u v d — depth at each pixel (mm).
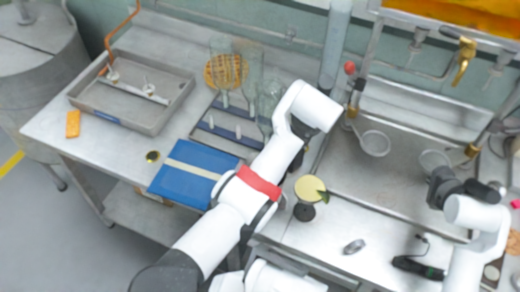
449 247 1074
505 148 1297
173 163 1221
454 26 771
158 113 1355
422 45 1225
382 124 1341
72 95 1373
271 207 784
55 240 1962
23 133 1300
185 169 1209
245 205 781
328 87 798
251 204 780
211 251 709
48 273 1858
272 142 817
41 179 2185
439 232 1081
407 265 1012
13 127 1649
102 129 1315
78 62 1627
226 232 745
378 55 1323
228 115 1357
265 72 1506
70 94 1362
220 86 1427
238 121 1341
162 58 1548
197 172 1203
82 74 1483
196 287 641
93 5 1752
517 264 1048
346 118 1293
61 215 2049
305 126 865
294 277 547
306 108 798
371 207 1130
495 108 1284
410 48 899
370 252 1062
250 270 554
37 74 1471
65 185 2140
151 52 1570
